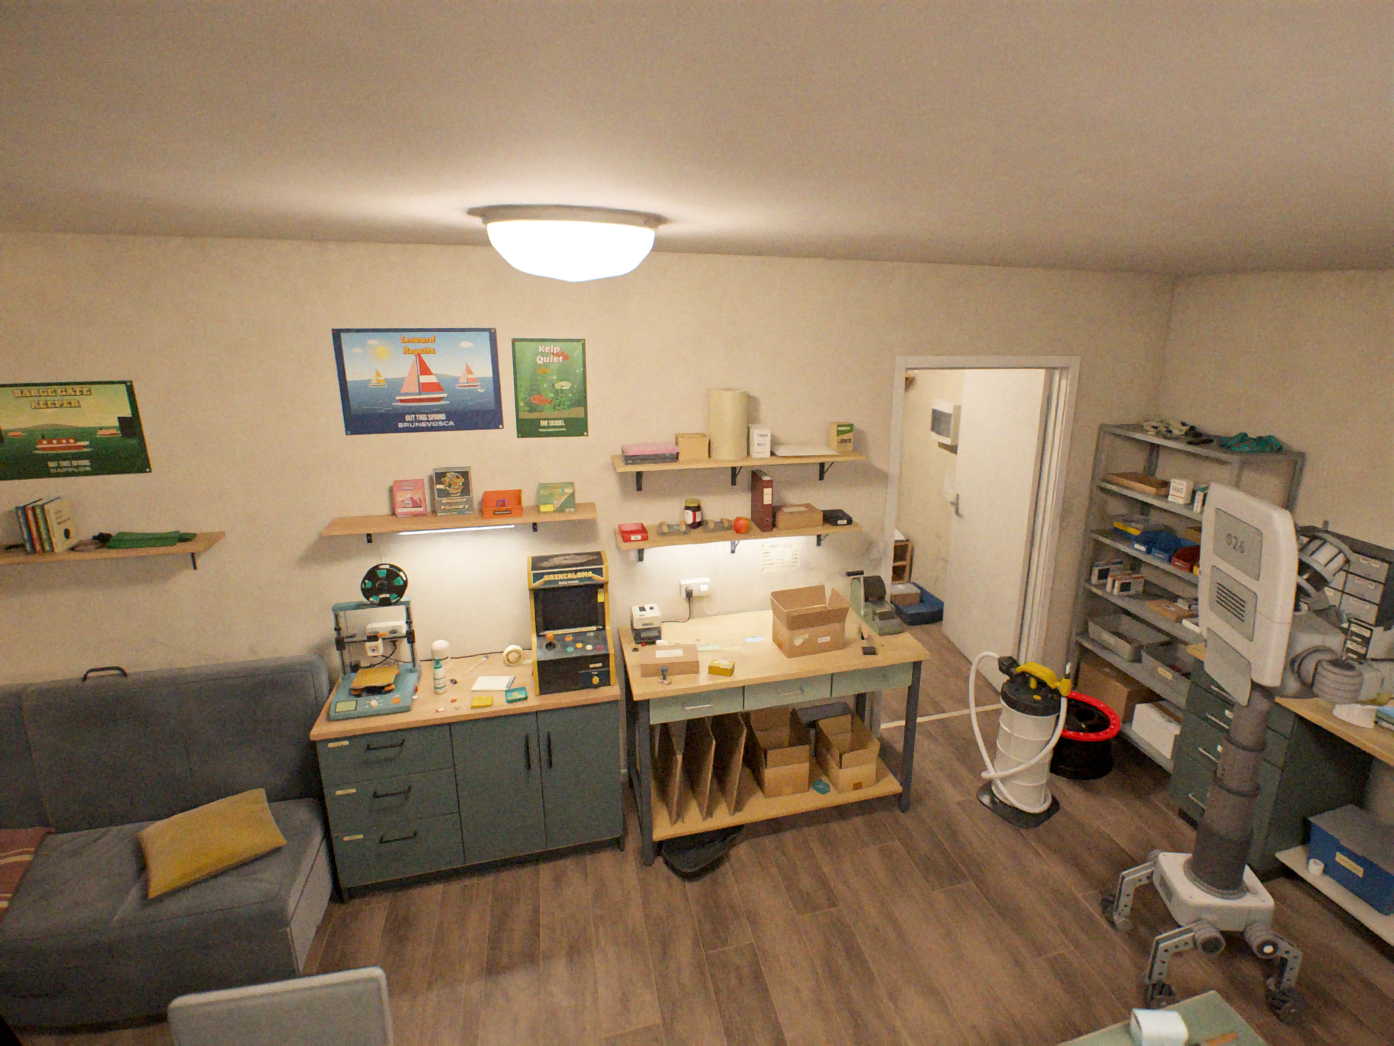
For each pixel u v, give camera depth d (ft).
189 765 9.135
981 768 12.294
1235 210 4.325
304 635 9.801
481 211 5.335
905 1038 7.707
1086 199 4.058
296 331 8.890
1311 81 1.861
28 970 7.031
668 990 8.203
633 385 10.288
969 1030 7.803
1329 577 7.101
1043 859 10.269
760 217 5.414
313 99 2.268
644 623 10.470
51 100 2.284
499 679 9.775
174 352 8.567
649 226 5.441
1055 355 12.266
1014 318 11.851
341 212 5.544
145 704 8.799
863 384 11.340
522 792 9.529
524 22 1.595
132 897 7.573
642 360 10.239
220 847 7.891
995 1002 8.126
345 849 9.004
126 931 7.263
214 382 8.765
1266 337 11.072
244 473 9.104
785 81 1.996
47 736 8.550
